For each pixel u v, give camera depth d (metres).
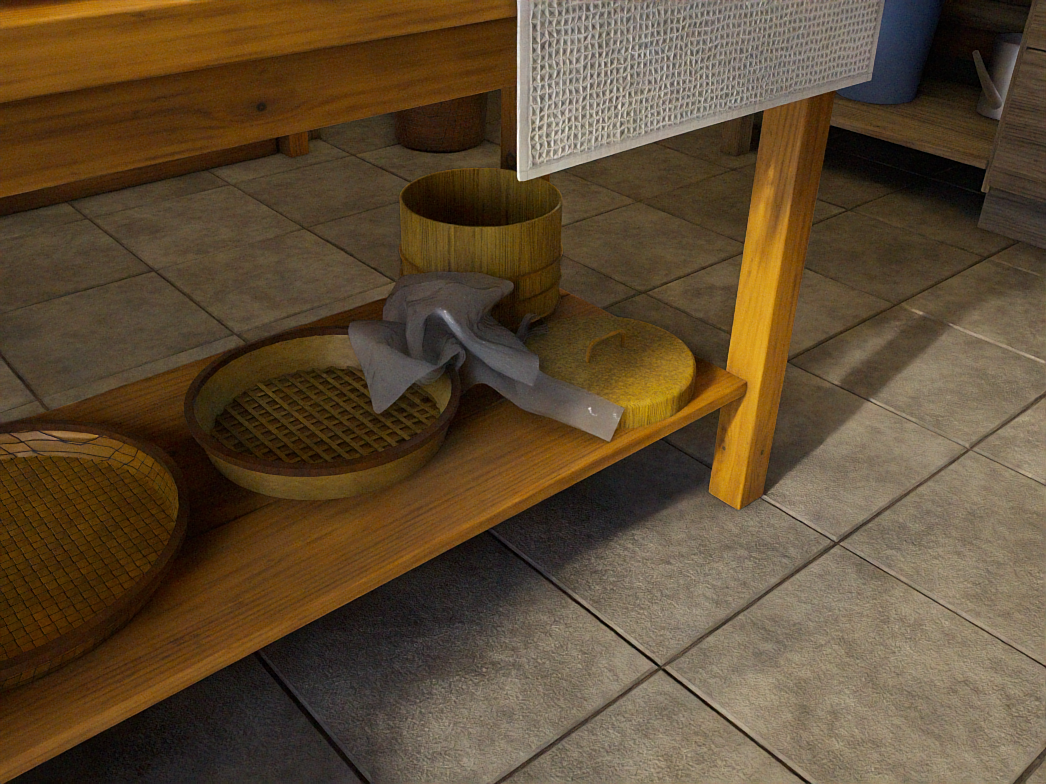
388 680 1.128
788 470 1.473
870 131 2.327
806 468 1.478
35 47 0.551
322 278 1.985
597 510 1.387
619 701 1.108
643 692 1.119
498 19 0.812
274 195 2.350
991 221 2.222
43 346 1.743
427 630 1.193
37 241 2.109
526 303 1.343
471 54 0.809
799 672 1.147
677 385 1.214
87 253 2.063
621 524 1.363
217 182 2.414
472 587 1.256
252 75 0.696
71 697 0.845
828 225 2.251
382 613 1.215
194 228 2.181
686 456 1.498
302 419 1.194
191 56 0.608
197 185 2.395
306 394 1.243
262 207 2.287
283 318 1.849
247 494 1.079
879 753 1.055
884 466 1.485
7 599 0.934
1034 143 2.049
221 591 0.954
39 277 1.967
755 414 1.308
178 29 0.597
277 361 1.273
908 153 2.673
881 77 2.445
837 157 2.636
